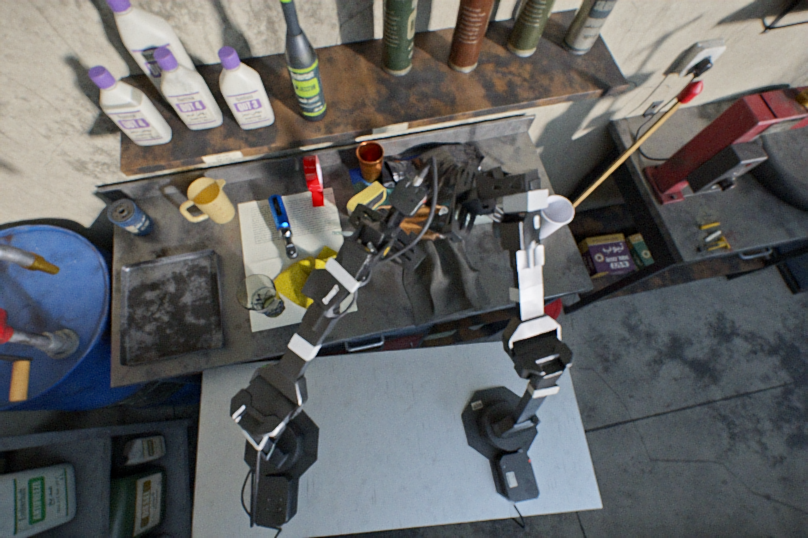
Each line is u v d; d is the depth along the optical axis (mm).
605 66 715
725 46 922
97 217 1096
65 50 641
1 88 680
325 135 661
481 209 569
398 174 983
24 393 777
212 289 924
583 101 1055
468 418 924
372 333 892
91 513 1076
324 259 947
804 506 1572
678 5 815
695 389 1726
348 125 668
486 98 689
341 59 719
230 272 942
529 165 1048
